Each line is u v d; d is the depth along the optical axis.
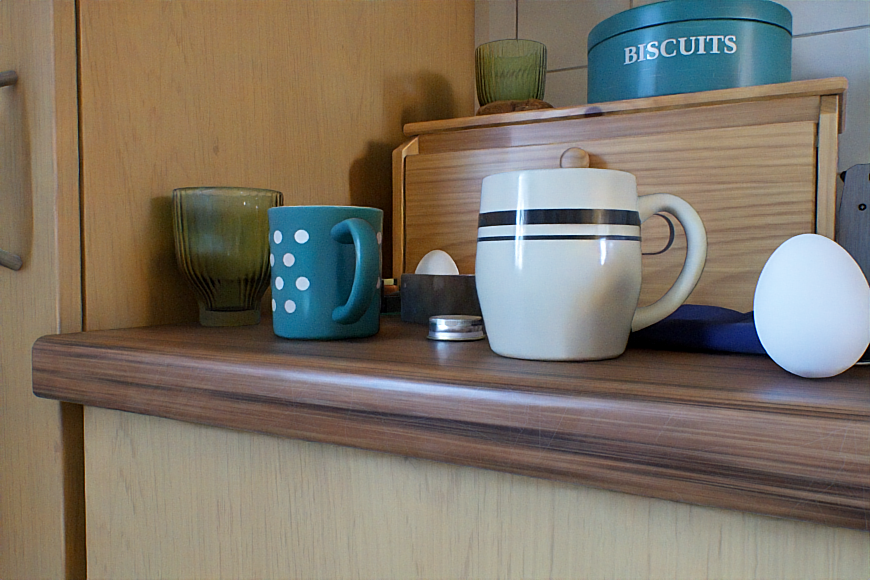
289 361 0.358
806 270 0.279
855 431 0.232
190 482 0.422
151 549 0.442
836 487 0.235
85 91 0.493
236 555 0.405
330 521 0.369
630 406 0.269
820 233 0.532
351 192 0.752
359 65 0.759
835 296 0.273
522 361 0.346
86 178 0.495
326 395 0.341
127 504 0.452
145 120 0.535
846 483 0.233
